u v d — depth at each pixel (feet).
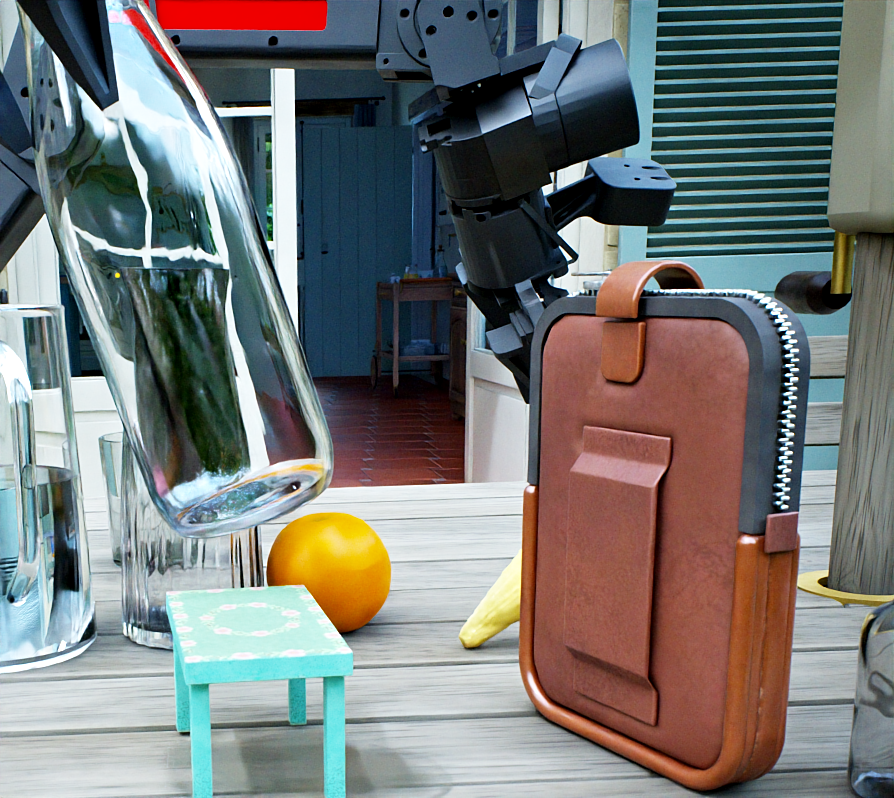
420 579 2.741
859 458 2.455
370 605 2.285
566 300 1.732
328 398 30.387
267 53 2.518
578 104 2.394
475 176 2.492
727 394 1.477
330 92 37.481
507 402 13.713
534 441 1.834
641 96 11.101
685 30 11.025
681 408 1.543
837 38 11.059
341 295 35.444
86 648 2.306
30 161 2.651
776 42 11.069
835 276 2.594
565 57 2.397
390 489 3.833
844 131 2.387
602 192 2.561
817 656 2.136
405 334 35.677
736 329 1.468
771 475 1.467
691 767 1.623
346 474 19.279
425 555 2.955
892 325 2.376
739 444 1.477
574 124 2.409
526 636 1.896
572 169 12.055
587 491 1.691
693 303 1.518
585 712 1.795
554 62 2.399
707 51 11.033
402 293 29.444
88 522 3.486
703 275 11.470
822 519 3.228
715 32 11.057
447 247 31.004
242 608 1.755
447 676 2.094
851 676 2.031
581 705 1.797
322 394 31.375
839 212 2.415
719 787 1.620
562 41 2.419
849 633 2.251
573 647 1.757
